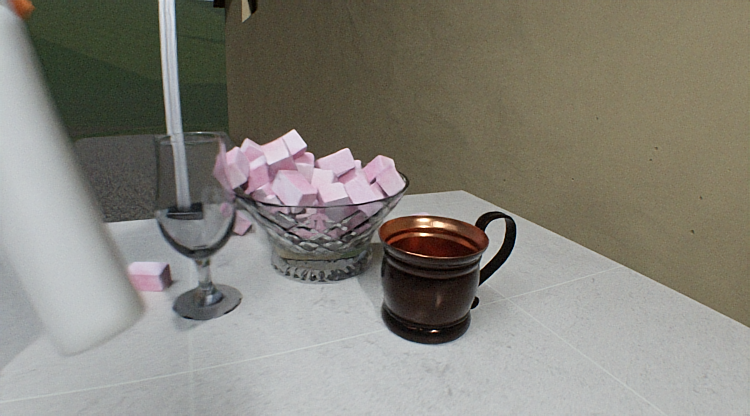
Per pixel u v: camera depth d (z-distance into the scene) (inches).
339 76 76.87
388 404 10.82
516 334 14.20
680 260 25.07
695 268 24.15
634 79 26.62
